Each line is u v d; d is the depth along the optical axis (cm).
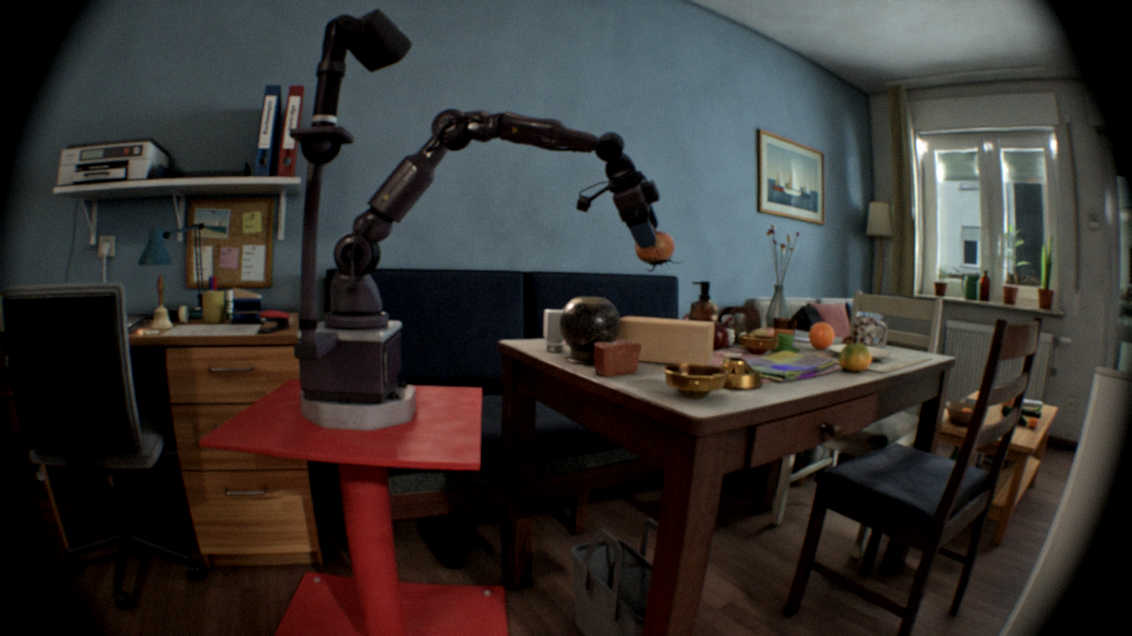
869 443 149.4
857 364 105.1
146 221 147.6
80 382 81.3
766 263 298.3
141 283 149.1
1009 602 95.6
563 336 113.6
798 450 87.5
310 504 135.4
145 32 131.9
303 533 134.6
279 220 175.0
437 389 124.2
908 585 124.3
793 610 122.0
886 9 209.3
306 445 79.0
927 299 319.6
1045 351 221.1
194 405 117.0
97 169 112.1
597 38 230.1
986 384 78.3
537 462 167.3
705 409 78.5
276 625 104.4
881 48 260.2
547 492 170.7
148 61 136.0
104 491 136.5
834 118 326.2
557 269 233.2
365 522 97.9
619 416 94.1
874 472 114.7
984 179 273.0
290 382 118.4
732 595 136.5
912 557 140.6
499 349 137.4
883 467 117.3
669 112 254.0
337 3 172.0
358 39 51.5
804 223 314.0
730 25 270.7
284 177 146.4
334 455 76.5
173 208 153.0
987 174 270.6
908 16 208.0
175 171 151.4
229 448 73.6
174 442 159.6
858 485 108.8
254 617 104.7
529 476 139.2
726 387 92.1
